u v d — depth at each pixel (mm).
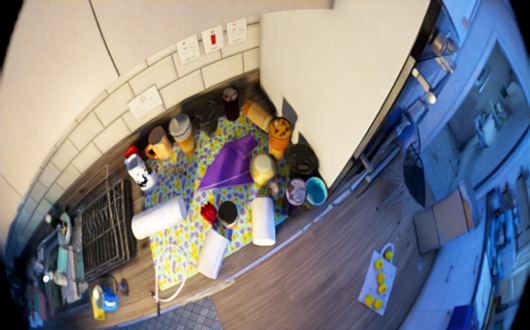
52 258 364
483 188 753
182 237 549
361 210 1563
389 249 1381
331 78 395
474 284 391
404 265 1293
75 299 317
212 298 1194
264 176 595
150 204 588
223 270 516
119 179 574
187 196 616
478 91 1305
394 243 1404
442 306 636
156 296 440
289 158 579
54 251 383
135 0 124
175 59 533
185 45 512
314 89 476
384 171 602
